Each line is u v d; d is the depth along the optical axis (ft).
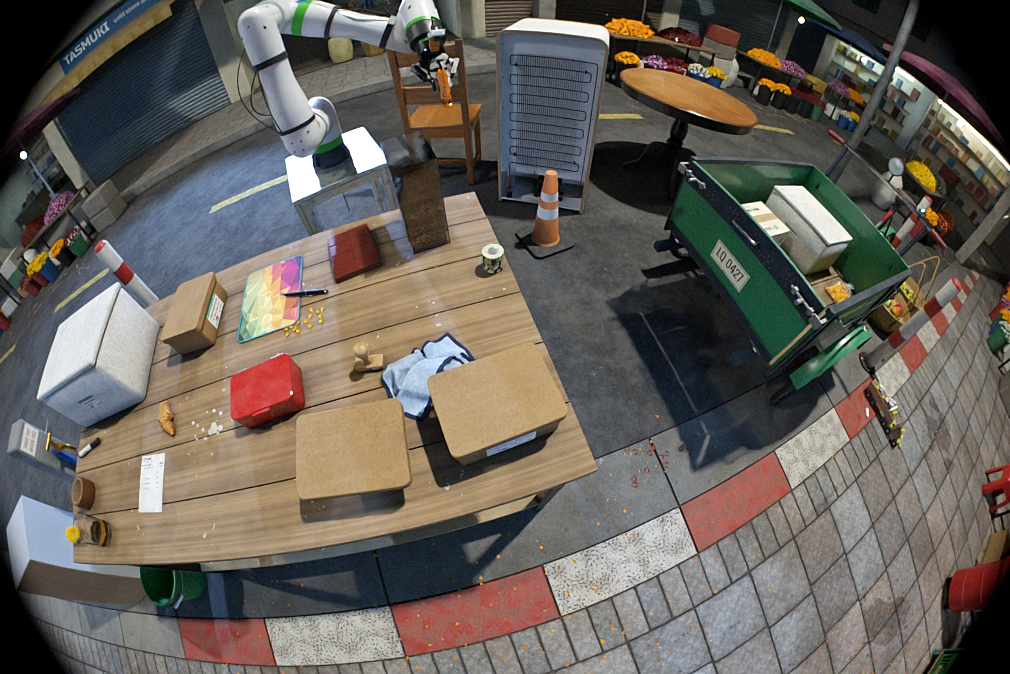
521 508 3.617
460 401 1.890
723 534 3.895
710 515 4.047
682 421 4.755
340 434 1.784
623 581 3.697
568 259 6.318
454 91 5.539
